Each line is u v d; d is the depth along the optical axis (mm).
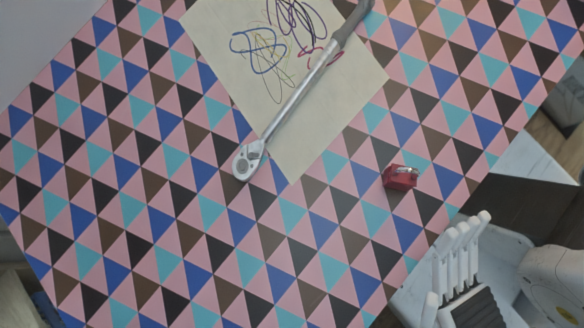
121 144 523
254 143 490
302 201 498
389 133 507
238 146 514
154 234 501
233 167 482
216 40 540
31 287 931
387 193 494
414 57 522
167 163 515
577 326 483
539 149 843
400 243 483
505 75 512
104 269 497
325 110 516
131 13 554
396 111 511
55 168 522
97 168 519
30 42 503
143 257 497
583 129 1221
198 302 484
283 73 527
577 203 507
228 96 526
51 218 511
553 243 498
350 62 525
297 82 524
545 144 1220
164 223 502
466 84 512
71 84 540
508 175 666
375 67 522
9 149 529
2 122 536
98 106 533
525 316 880
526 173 836
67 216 510
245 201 502
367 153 504
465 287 414
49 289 496
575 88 1082
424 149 501
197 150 516
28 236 509
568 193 542
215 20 545
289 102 495
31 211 514
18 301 786
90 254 501
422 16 531
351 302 475
